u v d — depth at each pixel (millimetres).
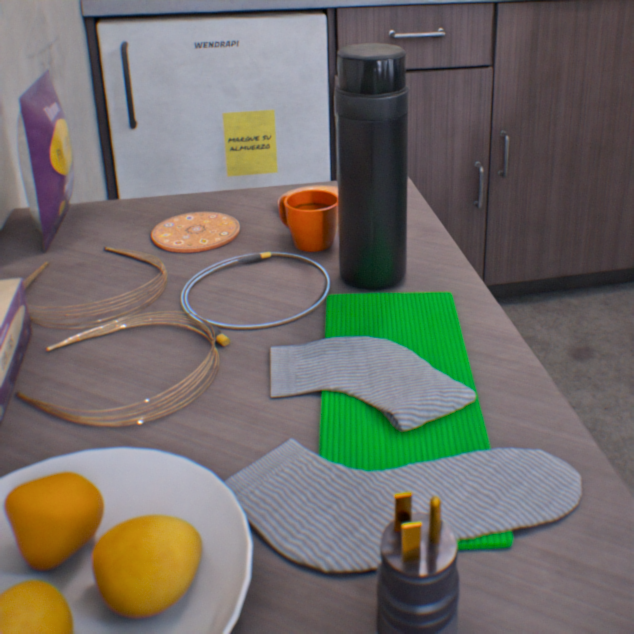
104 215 931
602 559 459
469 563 456
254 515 485
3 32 986
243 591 415
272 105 1763
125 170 1734
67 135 883
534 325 2037
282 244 857
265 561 458
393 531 401
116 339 679
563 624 419
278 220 918
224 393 608
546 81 1907
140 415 583
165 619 417
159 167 1750
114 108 1682
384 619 396
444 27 1797
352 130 702
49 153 819
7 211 940
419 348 660
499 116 1909
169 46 1665
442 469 519
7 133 968
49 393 608
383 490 501
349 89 693
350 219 735
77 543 445
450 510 485
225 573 437
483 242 2022
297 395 605
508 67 1870
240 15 1710
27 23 1120
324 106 1793
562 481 513
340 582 444
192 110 1724
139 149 1725
